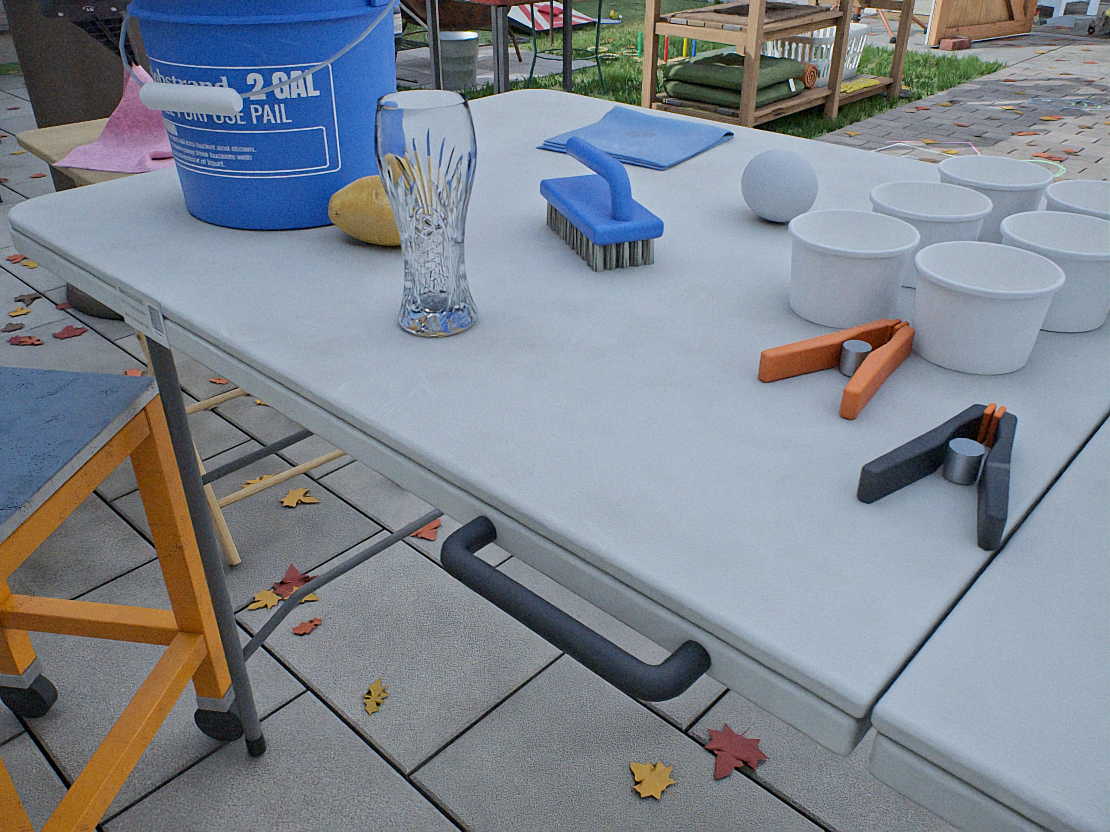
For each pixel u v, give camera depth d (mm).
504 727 1284
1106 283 636
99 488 1776
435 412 564
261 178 813
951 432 506
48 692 1280
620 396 580
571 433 543
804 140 1109
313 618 1470
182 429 986
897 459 483
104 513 1709
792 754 1245
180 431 986
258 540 1639
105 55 2155
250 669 1378
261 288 729
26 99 4685
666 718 1301
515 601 452
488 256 787
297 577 1550
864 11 7011
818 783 1205
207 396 2081
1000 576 434
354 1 779
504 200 916
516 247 805
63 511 867
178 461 1005
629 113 1162
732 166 1016
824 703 387
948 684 377
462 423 553
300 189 824
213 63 762
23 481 839
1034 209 774
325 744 1260
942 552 449
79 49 2134
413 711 1308
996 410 564
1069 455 525
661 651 1407
